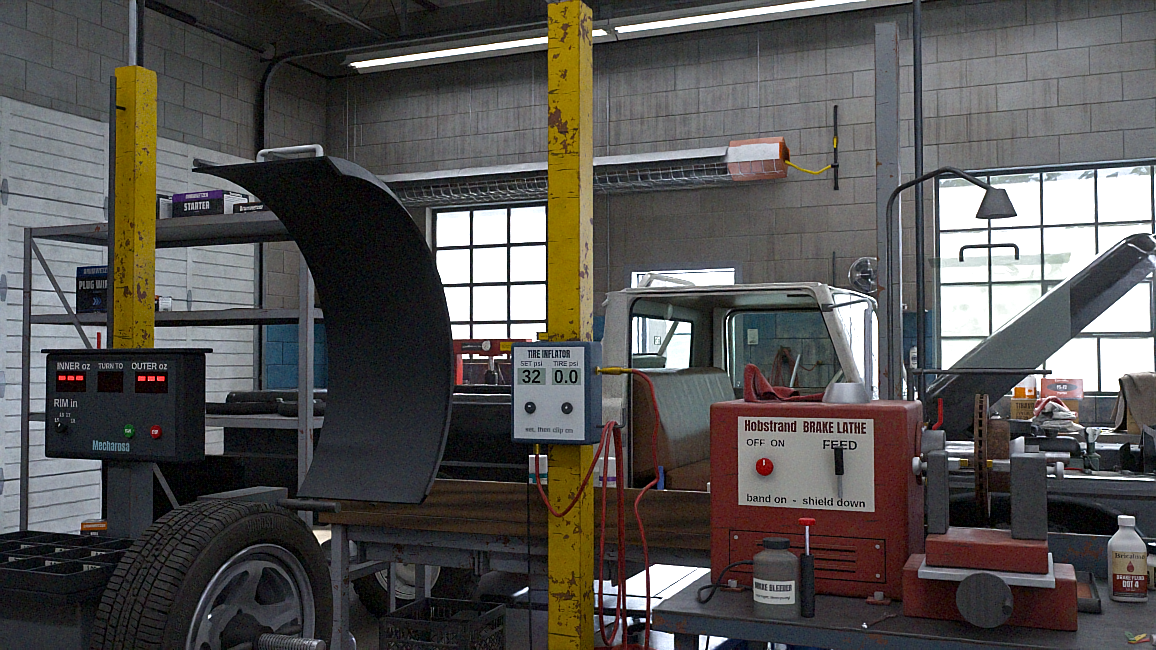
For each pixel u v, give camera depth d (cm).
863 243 799.5
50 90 717.1
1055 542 254.2
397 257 286.0
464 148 938.8
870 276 775.5
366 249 287.7
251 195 893.5
